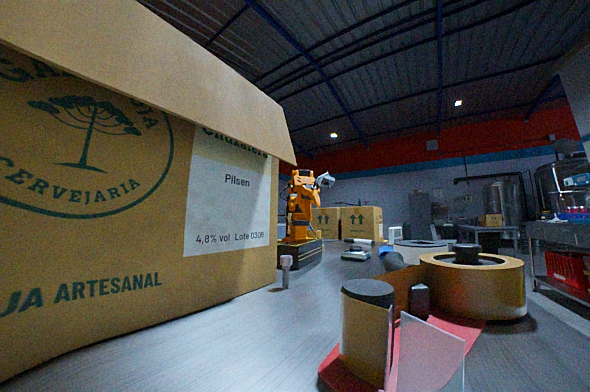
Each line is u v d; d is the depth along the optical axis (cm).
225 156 22.6
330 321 16.8
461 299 15.2
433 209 651.1
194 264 18.1
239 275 22.7
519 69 369.1
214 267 20.0
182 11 286.9
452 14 301.2
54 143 10.0
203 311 17.9
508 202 442.0
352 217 137.4
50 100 9.9
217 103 19.0
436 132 675.0
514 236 255.3
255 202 26.2
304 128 761.7
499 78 411.6
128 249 13.5
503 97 466.1
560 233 129.1
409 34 365.4
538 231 157.6
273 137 26.3
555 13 276.4
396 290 16.0
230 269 21.7
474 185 581.5
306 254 39.5
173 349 11.6
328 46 415.4
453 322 14.2
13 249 8.3
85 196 11.4
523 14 280.9
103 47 10.5
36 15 8.1
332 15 329.2
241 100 23.0
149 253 14.8
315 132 793.9
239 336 14.1
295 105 644.9
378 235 137.0
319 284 27.5
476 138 591.0
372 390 8.5
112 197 12.9
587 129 159.2
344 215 141.2
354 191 845.1
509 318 13.0
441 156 656.4
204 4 279.8
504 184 454.3
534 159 480.3
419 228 637.1
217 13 302.2
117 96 13.4
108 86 10.4
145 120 15.3
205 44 372.0
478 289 14.4
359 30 368.1
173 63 15.6
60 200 10.2
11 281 8.2
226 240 21.7
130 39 12.5
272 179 29.8
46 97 9.7
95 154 12.1
